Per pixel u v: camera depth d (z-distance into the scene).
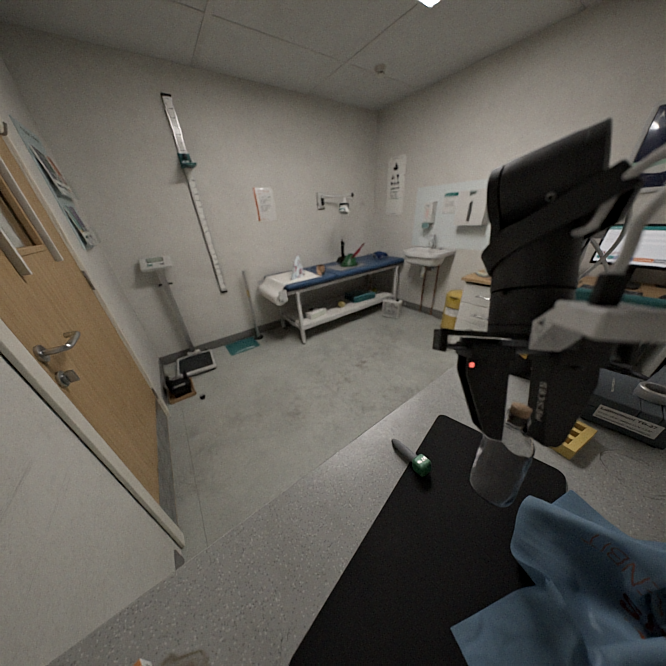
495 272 0.205
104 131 1.604
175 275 2.153
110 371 1.051
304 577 0.284
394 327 2.824
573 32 1.502
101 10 1.237
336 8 1.320
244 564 0.298
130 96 1.615
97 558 0.547
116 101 1.587
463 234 2.426
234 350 2.557
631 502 0.332
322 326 2.967
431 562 0.286
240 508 1.165
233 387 2.001
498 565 0.280
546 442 0.193
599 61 1.460
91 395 0.812
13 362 0.524
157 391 1.661
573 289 0.182
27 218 0.857
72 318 0.900
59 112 1.471
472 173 2.191
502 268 0.196
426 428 0.463
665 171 1.400
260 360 2.351
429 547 0.299
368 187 3.060
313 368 2.177
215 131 1.948
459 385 0.567
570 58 1.543
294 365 2.238
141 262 1.906
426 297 3.041
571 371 0.187
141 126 1.695
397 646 0.233
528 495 0.344
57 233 1.086
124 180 1.743
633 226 0.116
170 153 1.837
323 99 2.350
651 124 1.387
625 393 0.427
